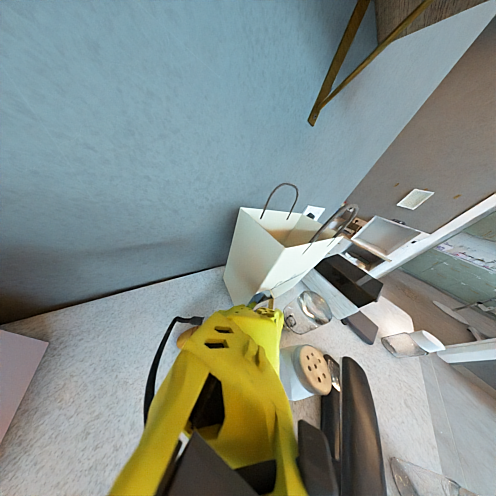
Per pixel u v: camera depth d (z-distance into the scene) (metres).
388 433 0.158
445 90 1.058
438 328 1.634
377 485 0.101
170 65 0.097
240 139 0.160
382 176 1.430
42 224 0.115
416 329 1.492
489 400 1.026
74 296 0.176
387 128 0.345
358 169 0.419
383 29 0.160
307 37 0.131
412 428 0.169
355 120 0.253
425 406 0.194
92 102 0.090
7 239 0.110
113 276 0.188
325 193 0.401
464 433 0.797
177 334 0.179
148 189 0.142
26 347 0.119
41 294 0.152
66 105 0.086
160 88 0.102
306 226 0.275
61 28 0.071
